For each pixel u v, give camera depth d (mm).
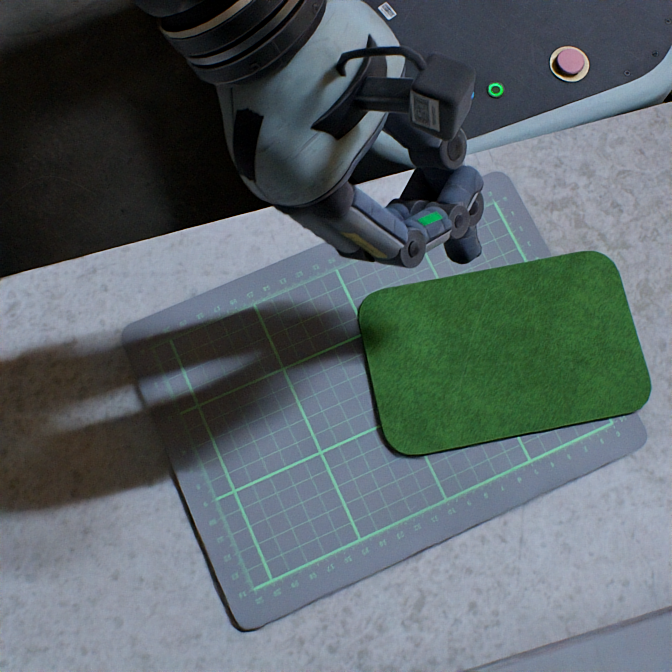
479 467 487
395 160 1085
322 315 507
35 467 486
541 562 478
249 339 503
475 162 535
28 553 475
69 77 1390
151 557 476
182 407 493
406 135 409
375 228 382
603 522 484
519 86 1104
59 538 477
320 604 471
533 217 527
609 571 477
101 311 509
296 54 333
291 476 485
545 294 510
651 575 477
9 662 462
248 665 463
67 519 480
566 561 478
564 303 509
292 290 511
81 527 479
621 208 529
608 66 1113
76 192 1342
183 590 472
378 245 390
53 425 492
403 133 408
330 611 470
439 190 437
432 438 489
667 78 1116
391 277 514
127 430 492
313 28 331
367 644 466
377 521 479
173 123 1373
